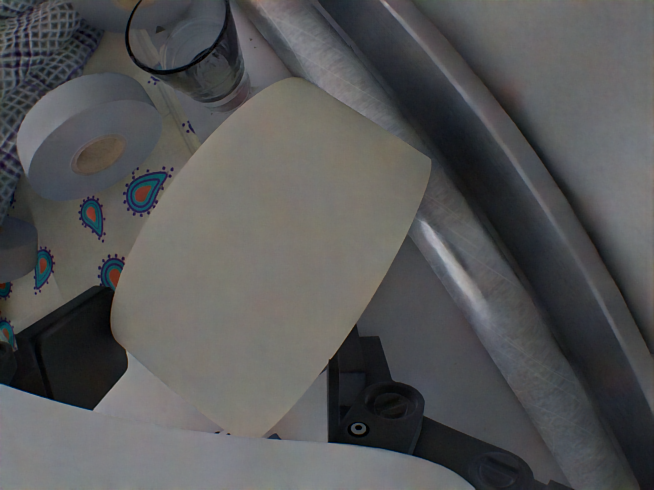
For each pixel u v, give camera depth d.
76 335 0.081
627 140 0.089
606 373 0.128
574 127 0.111
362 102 0.164
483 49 0.136
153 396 0.180
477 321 0.149
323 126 0.092
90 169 0.173
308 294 0.071
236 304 0.072
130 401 0.181
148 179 0.202
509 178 0.135
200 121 0.206
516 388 0.142
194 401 0.084
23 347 0.066
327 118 0.095
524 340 0.137
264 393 0.071
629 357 0.105
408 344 0.173
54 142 0.136
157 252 0.075
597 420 0.126
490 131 0.130
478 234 0.149
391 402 0.056
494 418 0.159
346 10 0.182
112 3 0.183
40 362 0.067
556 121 0.119
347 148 0.089
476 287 0.146
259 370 0.070
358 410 0.053
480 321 0.147
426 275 0.178
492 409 0.160
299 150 0.084
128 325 0.081
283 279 0.072
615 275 0.125
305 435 0.153
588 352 0.138
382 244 0.075
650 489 0.117
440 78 0.141
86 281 0.195
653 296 0.104
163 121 0.208
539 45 0.105
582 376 0.156
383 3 0.144
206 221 0.075
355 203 0.079
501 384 0.162
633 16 0.066
